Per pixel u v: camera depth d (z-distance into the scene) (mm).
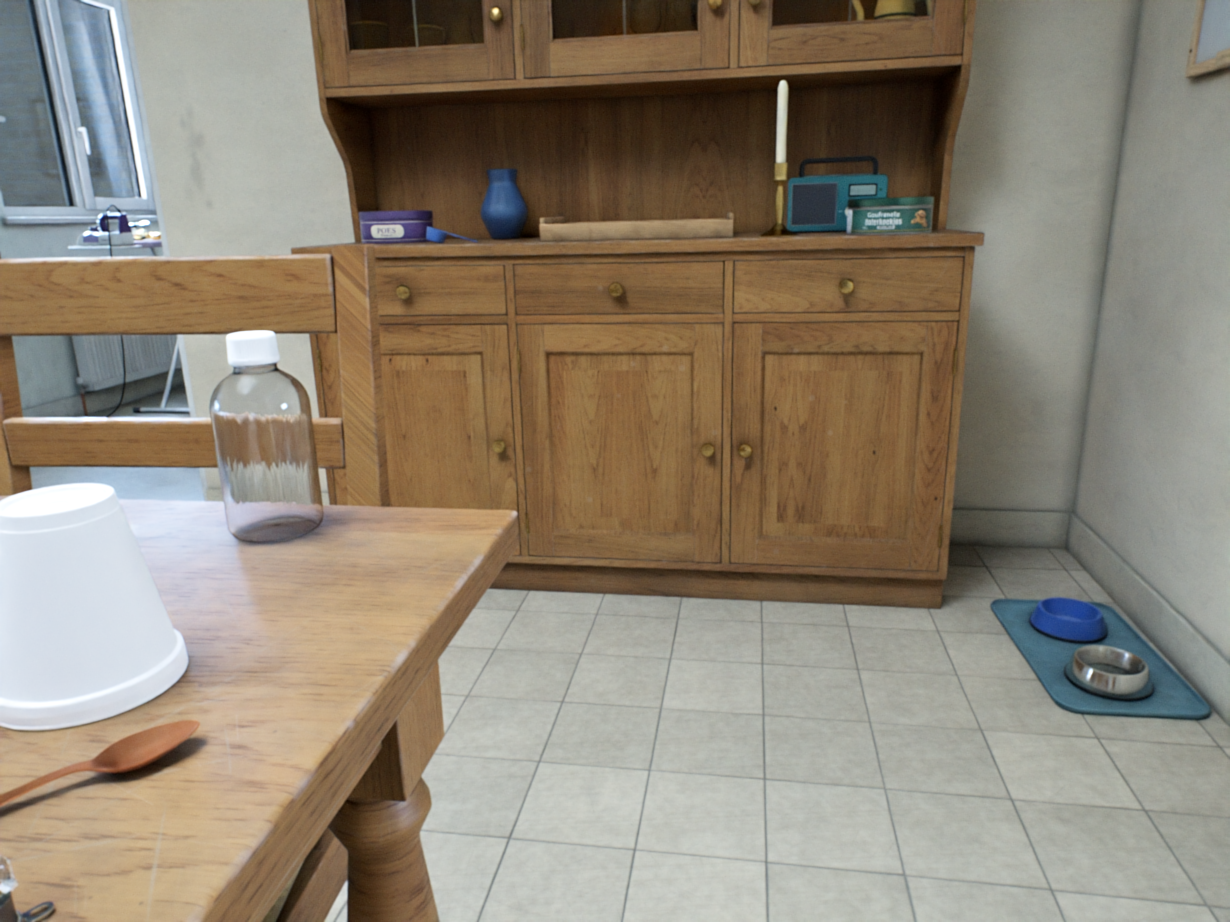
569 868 1337
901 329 1963
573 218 2456
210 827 308
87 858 295
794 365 2026
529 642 2041
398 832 585
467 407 2179
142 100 2588
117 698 379
